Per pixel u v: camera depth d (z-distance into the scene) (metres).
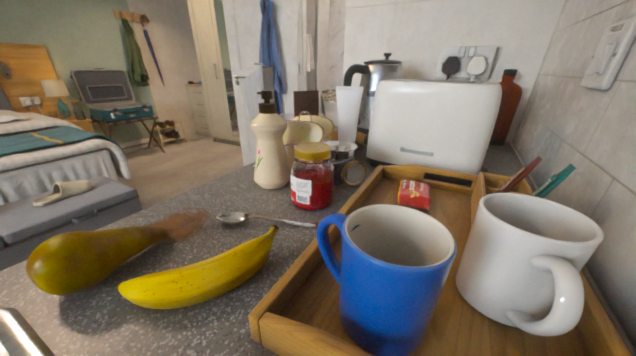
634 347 0.208
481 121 0.445
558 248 0.173
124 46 3.289
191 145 3.894
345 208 0.352
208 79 3.609
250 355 0.202
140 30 3.403
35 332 0.217
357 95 0.535
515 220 0.245
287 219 0.384
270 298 0.214
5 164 1.331
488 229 0.204
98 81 3.077
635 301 0.218
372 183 0.448
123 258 0.274
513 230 0.186
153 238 0.309
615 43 0.329
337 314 0.227
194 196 0.449
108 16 3.079
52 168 1.504
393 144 0.536
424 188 0.422
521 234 0.182
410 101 0.488
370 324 0.178
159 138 3.697
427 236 0.203
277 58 2.271
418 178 0.477
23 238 1.113
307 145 0.402
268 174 0.459
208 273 0.238
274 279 0.275
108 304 0.244
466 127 0.456
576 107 0.421
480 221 0.214
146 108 3.222
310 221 0.380
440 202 0.419
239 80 2.573
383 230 0.225
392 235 0.225
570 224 0.211
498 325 0.219
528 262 0.186
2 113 2.235
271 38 2.225
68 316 0.232
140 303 0.228
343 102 0.540
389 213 0.217
